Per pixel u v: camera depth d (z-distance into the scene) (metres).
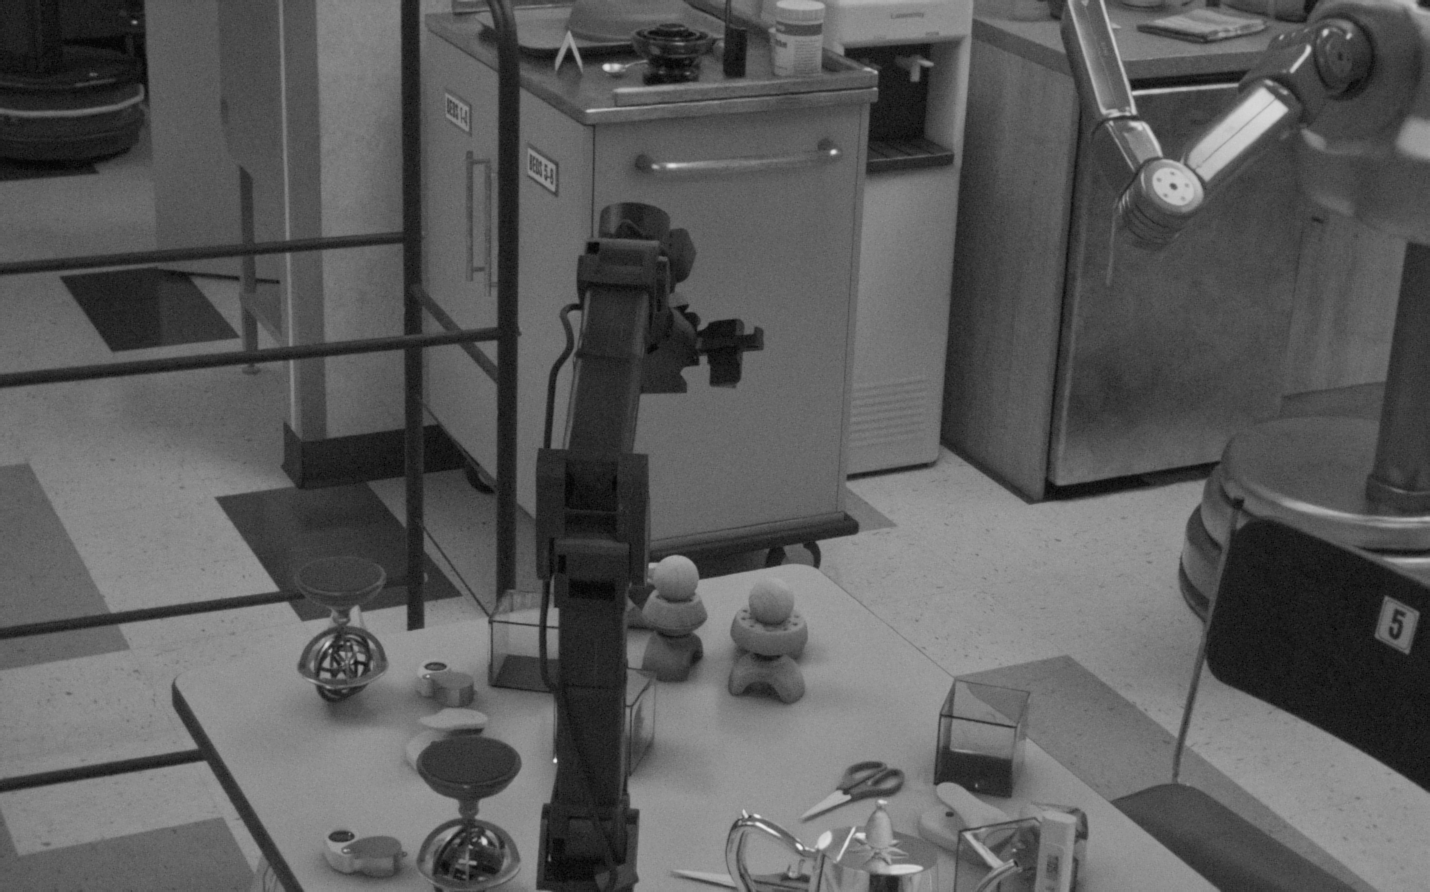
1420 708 2.704
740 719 2.451
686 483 4.251
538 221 4.163
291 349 3.260
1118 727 4.053
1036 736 4.014
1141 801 2.919
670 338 2.109
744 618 2.479
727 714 2.459
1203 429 5.029
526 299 4.266
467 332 3.350
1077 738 4.012
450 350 4.682
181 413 5.240
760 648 2.453
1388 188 4.038
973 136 4.990
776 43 4.116
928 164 4.800
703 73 4.178
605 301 1.966
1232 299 4.939
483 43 4.337
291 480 4.913
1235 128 3.856
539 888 2.002
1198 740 4.021
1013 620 4.425
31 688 4.044
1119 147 3.782
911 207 4.836
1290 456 4.459
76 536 4.622
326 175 4.666
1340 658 2.798
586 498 1.879
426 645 2.580
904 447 5.038
